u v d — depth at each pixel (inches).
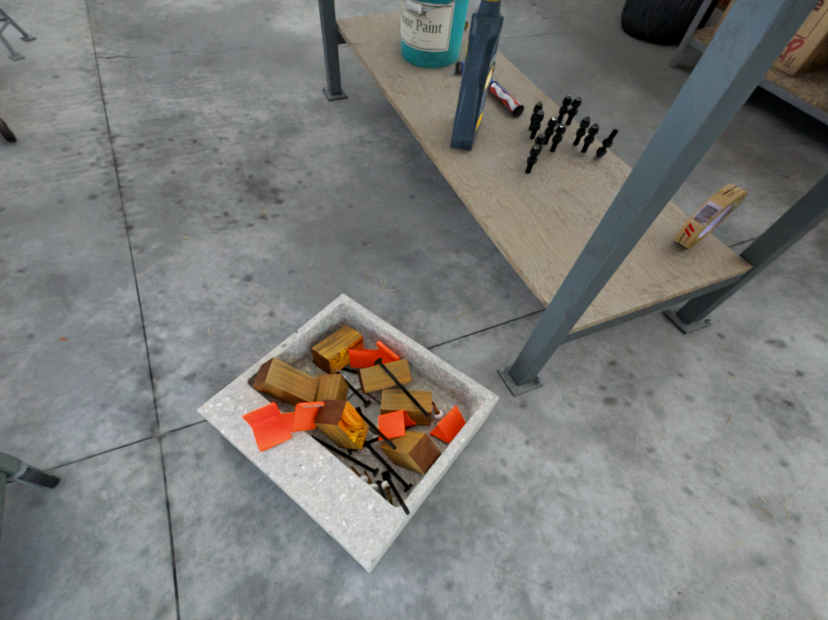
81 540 31.07
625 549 31.88
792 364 41.55
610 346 42.21
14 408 36.48
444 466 29.02
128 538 31.18
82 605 28.96
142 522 31.78
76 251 46.60
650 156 20.27
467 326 43.15
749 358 41.81
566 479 34.57
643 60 74.80
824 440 37.36
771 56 16.35
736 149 60.96
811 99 58.90
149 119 60.76
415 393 34.15
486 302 45.04
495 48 40.35
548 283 34.87
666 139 19.39
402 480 31.58
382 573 30.27
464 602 29.52
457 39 52.56
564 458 35.56
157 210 50.85
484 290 45.99
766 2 15.01
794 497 34.59
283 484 27.94
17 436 35.16
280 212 51.83
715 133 18.80
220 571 30.11
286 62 71.44
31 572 29.96
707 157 59.91
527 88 51.84
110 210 50.40
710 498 34.25
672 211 40.04
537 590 30.13
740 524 33.27
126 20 76.04
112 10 77.75
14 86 63.20
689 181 57.00
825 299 46.15
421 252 49.00
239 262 46.95
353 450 33.20
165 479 33.90
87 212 50.00
